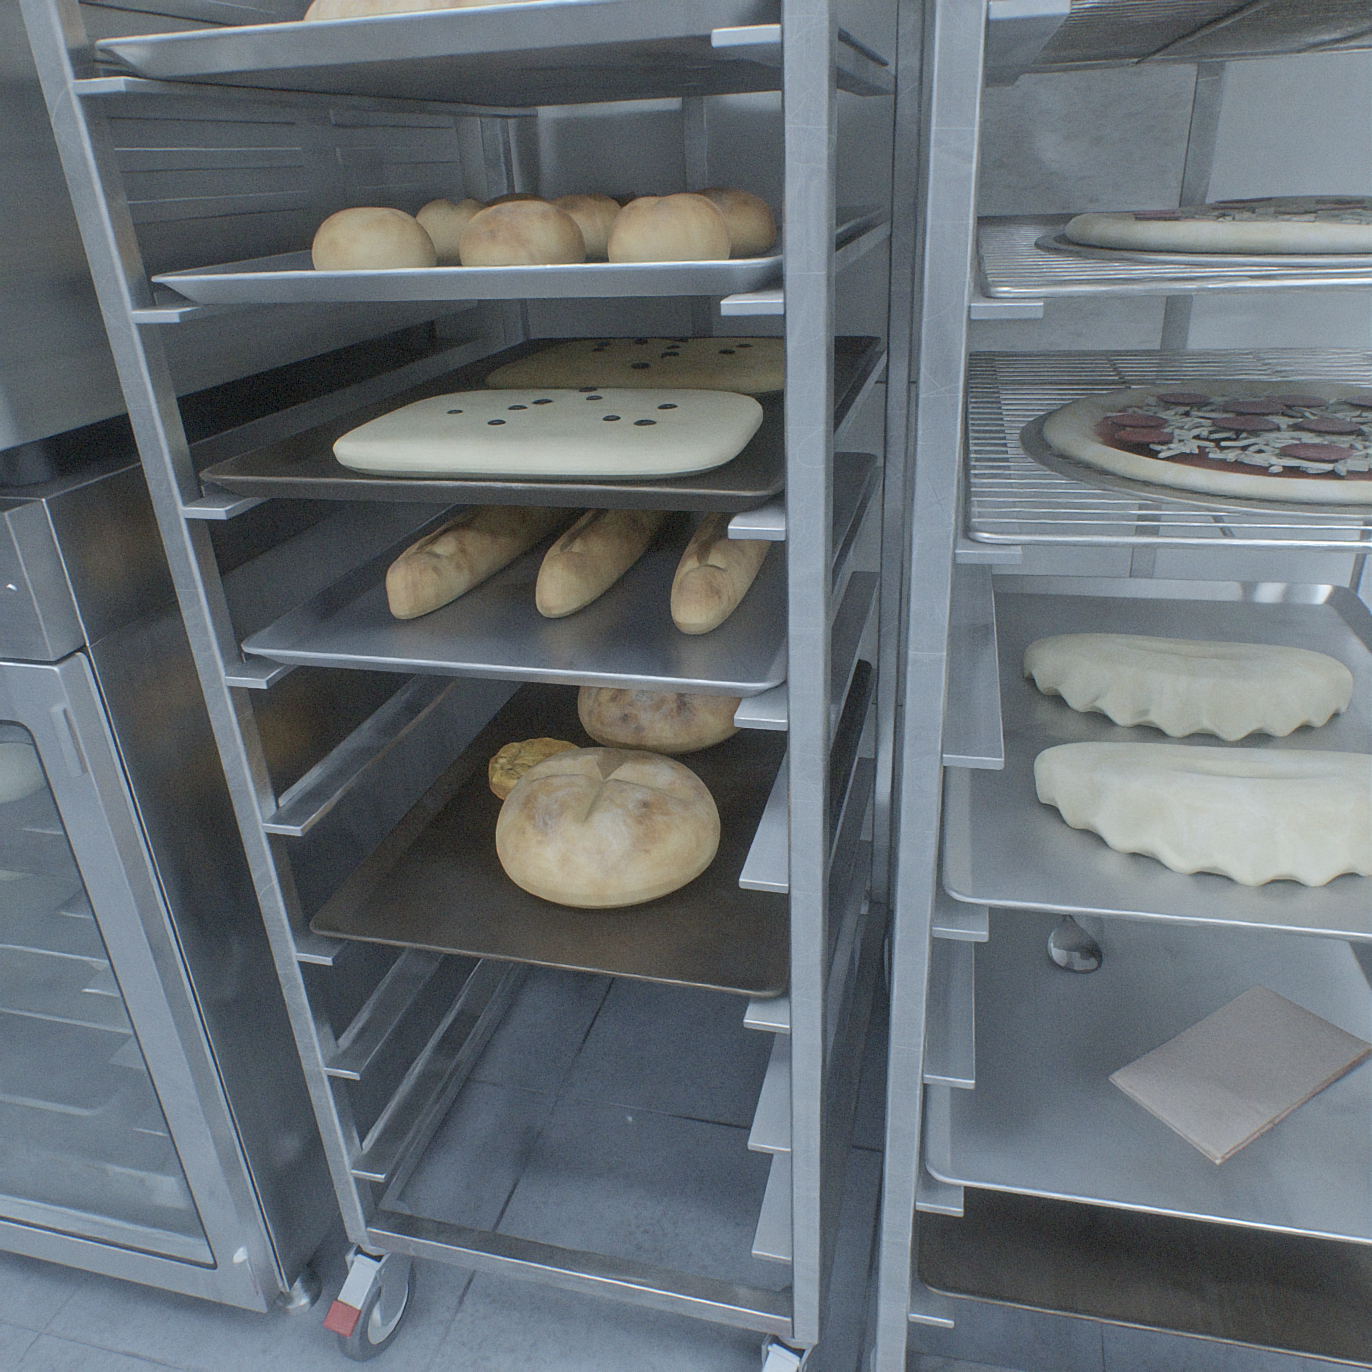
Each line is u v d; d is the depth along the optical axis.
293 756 0.990
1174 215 0.645
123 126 0.750
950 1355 1.063
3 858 1.005
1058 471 0.671
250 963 0.950
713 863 0.973
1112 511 0.605
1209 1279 0.863
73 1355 1.102
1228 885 0.710
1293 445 0.648
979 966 1.020
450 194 1.191
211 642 0.773
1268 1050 0.905
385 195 1.066
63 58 0.618
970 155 0.500
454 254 0.830
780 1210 0.941
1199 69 0.976
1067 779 0.778
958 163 0.503
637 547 0.941
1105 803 0.754
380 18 0.573
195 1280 1.019
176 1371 1.083
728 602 0.813
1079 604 1.152
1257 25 0.727
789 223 0.558
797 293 0.571
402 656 0.794
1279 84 1.034
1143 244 0.597
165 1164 1.118
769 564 0.937
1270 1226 0.746
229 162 0.849
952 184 0.507
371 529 1.090
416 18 0.569
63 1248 1.055
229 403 0.983
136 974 0.846
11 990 1.097
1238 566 1.231
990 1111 0.866
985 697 0.699
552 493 0.672
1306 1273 0.864
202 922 0.886
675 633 0.809
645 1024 1.490
